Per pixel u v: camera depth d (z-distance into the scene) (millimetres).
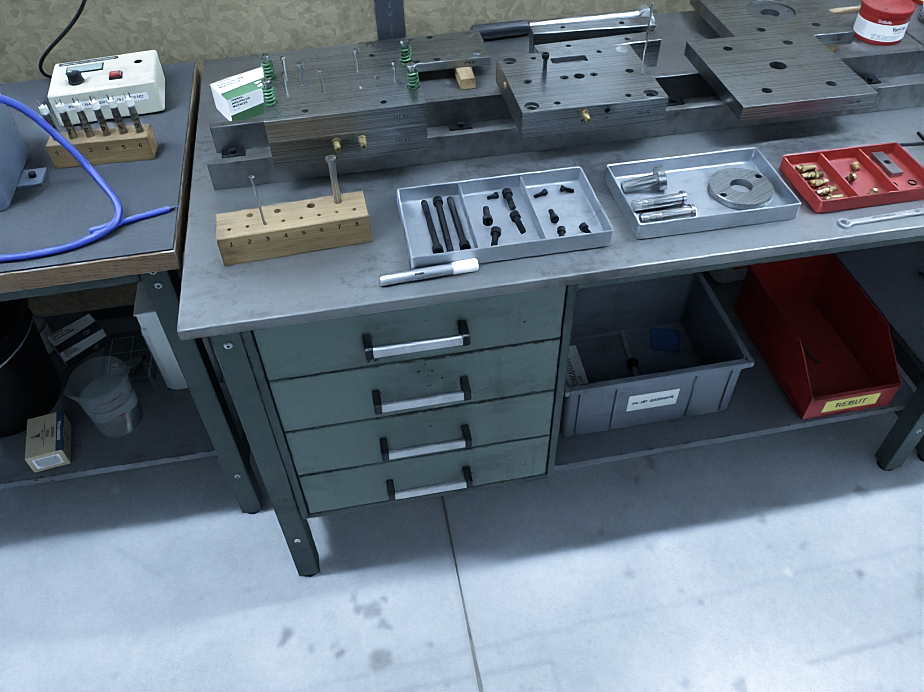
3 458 1628
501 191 1231
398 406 1227
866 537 1684
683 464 1826
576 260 1119
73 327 1824
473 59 1472
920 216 1177
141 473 1836
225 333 1054
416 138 1217
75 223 1203
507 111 1380
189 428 1675
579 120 1248
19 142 1305
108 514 1760
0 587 1639
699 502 1754
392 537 1708
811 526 1706
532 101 1243
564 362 1281
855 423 1898
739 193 1197
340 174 1278
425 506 1761
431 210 1200
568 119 1243
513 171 1276
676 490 1777
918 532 1689
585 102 1238
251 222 1114
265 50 1611
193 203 1232
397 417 1305
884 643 1522
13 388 1588
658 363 1773
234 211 1133
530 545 1689
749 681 1479
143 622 1582
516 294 1146
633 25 1518
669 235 1153
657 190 1226
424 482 1462
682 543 1684
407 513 1750
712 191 1205
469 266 1093
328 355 1166
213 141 1358
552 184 1241
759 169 1257
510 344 1232
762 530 1702
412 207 1207
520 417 1369
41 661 1528
